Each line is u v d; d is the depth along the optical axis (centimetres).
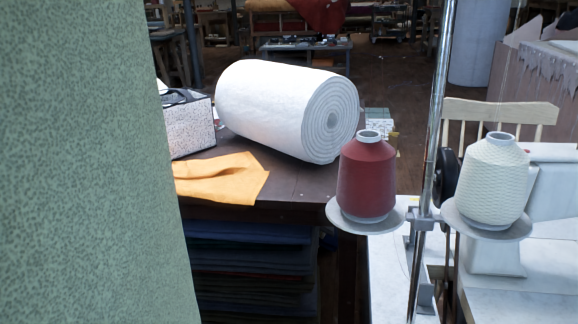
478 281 75.3
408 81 548.5
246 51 778.5
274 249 147.4
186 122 145.8
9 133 13.0
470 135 350.7
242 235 142.6
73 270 16.3
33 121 14.1
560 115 229.4
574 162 66.0
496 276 76.3
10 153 13.1
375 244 87.2
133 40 20.8
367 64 674.6
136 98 21.2
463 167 45.9
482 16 470.1
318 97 125.9
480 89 494.0
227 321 158.5
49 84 14.9
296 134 125.1
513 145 42.7
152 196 23.1
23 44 13.6
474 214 44.9
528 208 70.1
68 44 15.9
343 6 655.6
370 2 1099.0
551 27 334.4
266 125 134.9
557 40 267.6
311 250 150.9
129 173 20.6
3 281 12.8
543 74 249.8
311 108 125.3
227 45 940.8
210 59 788.2
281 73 136.8
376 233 45.6
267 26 698.9
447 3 38.4
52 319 15.2
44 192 14.7
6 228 12.9
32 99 14.0
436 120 43.4
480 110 161.7
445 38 39.7
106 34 18.5
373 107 441.1
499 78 335.8
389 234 90.4
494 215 43.7
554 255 81.4
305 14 651.0
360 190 45.4
